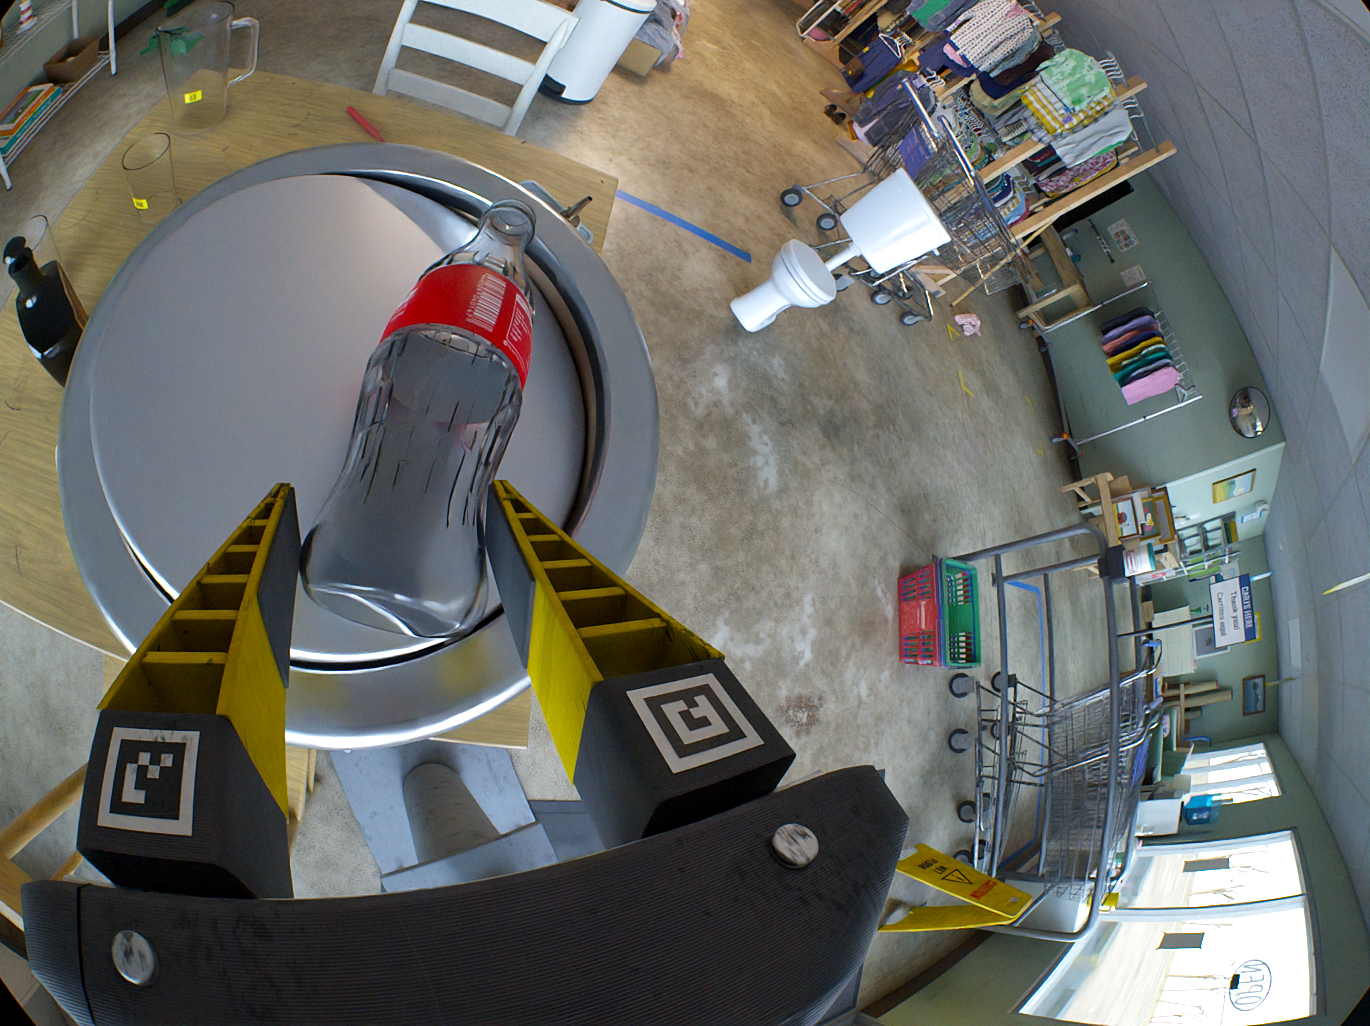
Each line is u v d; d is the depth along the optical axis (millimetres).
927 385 2812
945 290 3537
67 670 521
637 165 1980
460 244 204
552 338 226
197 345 110
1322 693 1653
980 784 1888
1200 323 3194
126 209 320
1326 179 465
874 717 1865
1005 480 3169
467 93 816
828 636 1832
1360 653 972
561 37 728
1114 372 3895
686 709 74
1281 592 3519
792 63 3652
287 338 136
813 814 56
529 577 99
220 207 119
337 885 792
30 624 463
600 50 1626
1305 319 1210
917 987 1533
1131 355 3598
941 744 2075
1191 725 4994
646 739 68
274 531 86
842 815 57
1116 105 1455
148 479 91
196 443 106
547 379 217
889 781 1829
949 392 2975
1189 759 4450
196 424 107
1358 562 1054
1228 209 1704
